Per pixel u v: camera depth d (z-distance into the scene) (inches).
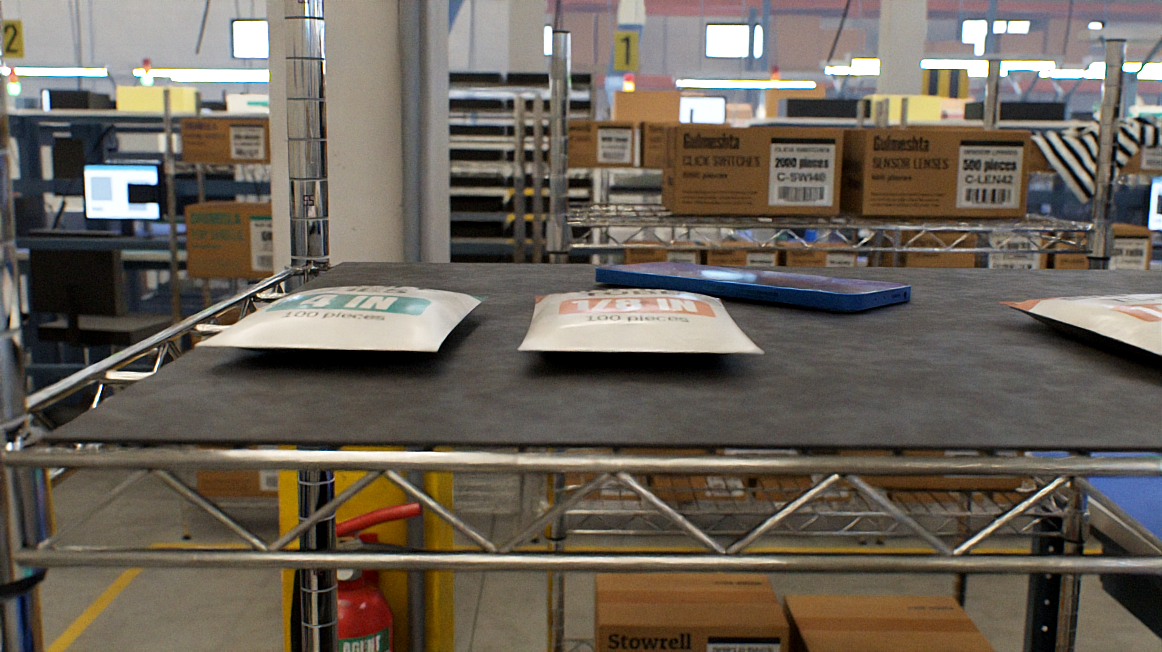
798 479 163.64
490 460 12.61
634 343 16.80
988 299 24.52
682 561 12.82
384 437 12.94
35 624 13.31
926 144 66.81
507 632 134.00
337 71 54.19
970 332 20.35
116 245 173.65
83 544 160.41
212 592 144.43
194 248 157.44
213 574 150.27
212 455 12.58
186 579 148.48
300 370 16.48
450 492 64.07
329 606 31.01
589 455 12.66
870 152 66.79
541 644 130.96
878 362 17.56
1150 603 74.20
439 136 57.45
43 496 13.06
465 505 179.32
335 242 55.48
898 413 14.34
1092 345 19.21
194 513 173.98
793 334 19.93
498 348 18.33
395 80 54.29
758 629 70.64
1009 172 67.21
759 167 66.93
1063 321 19.48
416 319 17.50
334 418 13.77
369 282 26.07
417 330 17.02
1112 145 59.88
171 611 138.57
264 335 16.85
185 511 162.01
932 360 17.76
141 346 18.76
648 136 155.57
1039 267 159.27
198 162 155.59
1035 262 159.15
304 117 28.80
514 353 17.93
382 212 55.28
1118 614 140.85
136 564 12.75
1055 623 81.99
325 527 30.62
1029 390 15.73
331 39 53.96
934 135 66.74
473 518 173.35
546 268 29.13
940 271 29.51
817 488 12.75
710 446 12.85
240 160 155.46
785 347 18.71
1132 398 15.32
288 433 13.06
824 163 66.97
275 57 54.06
